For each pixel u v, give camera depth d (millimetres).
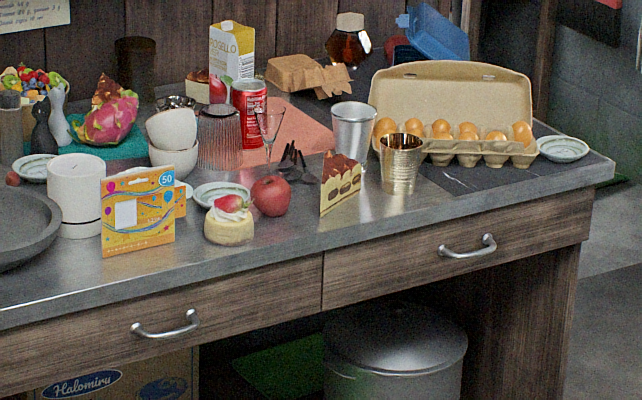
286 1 3203
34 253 2363
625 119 4706
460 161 2802
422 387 3009
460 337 3105
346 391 3047
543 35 4896
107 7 2994
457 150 2770
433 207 2660
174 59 3117
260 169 2769
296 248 2537
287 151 2814
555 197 2823
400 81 2928
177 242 2503
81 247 2476
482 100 2924
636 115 4661
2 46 2911
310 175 2745
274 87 3130
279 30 3221
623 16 4627
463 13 4722
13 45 2922
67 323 2373
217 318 2522
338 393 3069
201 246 2493
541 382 3098
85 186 2468
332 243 2573
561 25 4878
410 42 2967
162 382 3088
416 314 3107
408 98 2922
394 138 2708
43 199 2483
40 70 2897
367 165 2783
